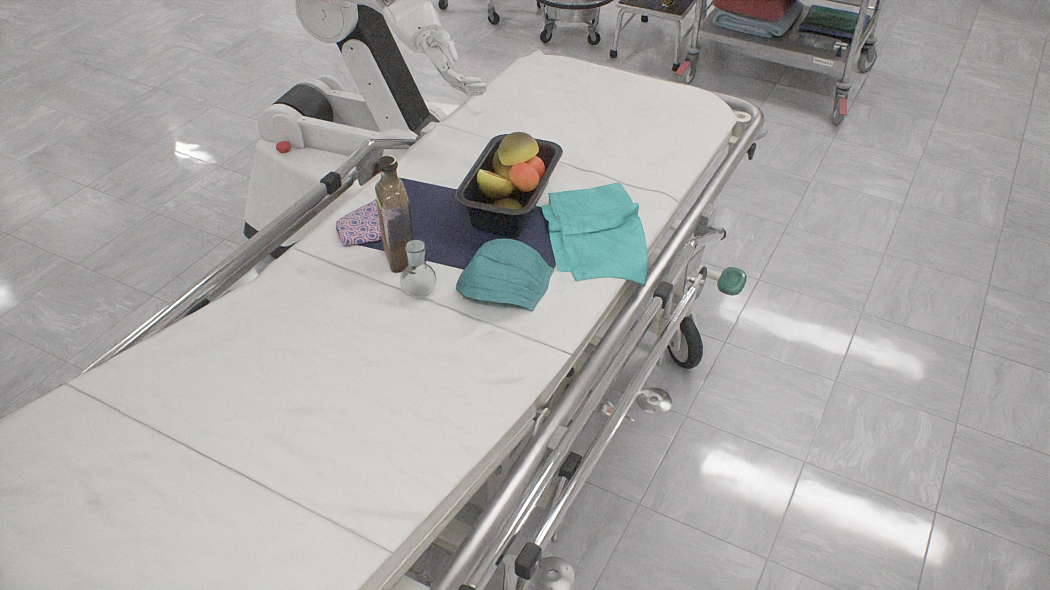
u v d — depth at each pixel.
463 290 1.580
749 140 2.118
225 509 1.152
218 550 1.093
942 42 3.901
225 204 2.964
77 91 3.522
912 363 2.437
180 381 1.364
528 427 1.457
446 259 1.686
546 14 3.997
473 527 1.312
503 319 1.566
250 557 1.089
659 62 3.740
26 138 3.261
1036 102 3.513
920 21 4.058
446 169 1.916
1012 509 2.084
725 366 2.424
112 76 3.616
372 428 1.318
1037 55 3.815
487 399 1.405
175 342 1.448
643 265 1.698
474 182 1.747
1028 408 2.319
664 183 1.876
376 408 1.358
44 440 1.224
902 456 2.199
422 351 1.496
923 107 3.477
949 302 2.626
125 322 2.536
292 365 1.428
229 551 1.094
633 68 3.699
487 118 2.074
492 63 3.722
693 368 2.417
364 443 1.288
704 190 1.959
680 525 2.045
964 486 2.132
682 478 2.144
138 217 2.907
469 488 1.282
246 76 3.623
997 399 2.341
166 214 2.920
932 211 2.964
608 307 1.633
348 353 1.472
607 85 2.197
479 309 1.585
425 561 1.971
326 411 1.340
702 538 2.020
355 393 1.384
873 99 3.521
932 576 1.952
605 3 3.693
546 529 1.323
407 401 1.380
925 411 2.308
